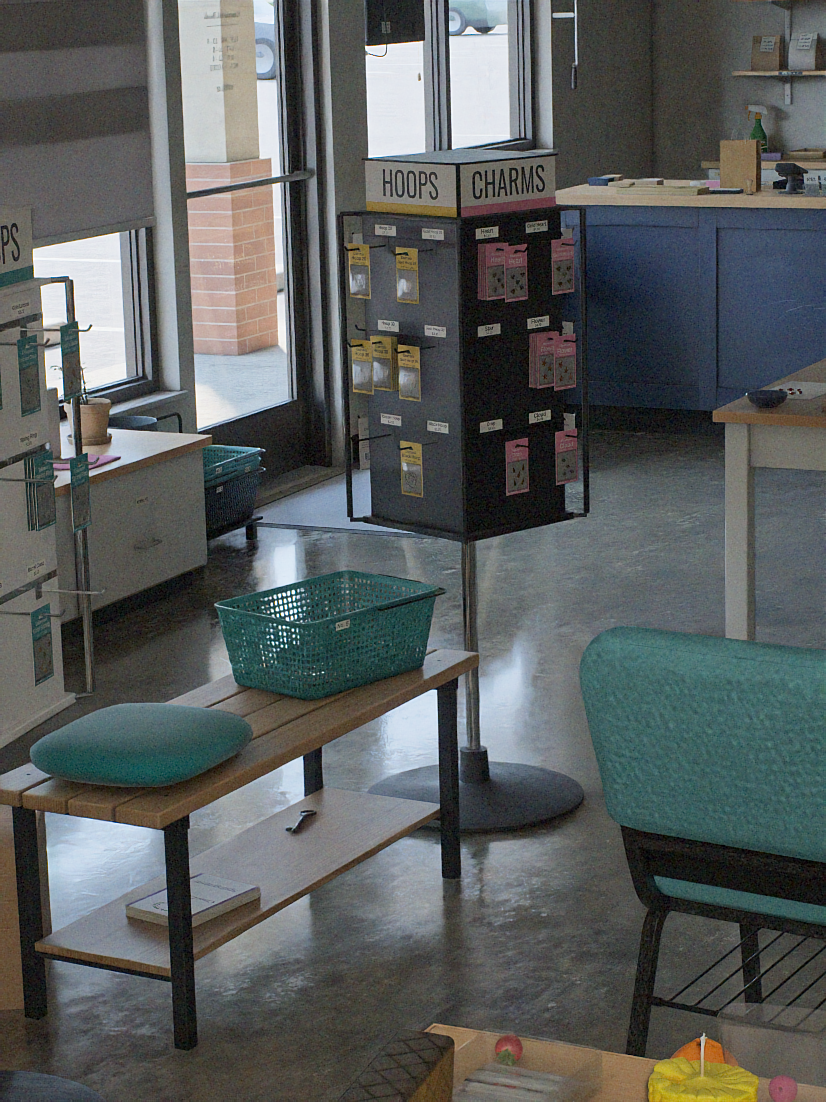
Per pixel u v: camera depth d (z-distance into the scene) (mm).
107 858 5601
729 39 12115
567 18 11386
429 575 8070
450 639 7310
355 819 5343
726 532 6361
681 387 10235
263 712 5011
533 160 5554
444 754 5363
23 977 4749
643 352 10287
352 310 9810
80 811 4510
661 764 4014
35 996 4744
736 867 4112
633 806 4095
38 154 8013
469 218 5430
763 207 9912
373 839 5219
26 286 3995
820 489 9176
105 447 7744
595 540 8483
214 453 8669
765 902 4148
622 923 5143
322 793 5515
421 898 5311
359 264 5556
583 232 5626
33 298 4046
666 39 12247
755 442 6300
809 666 3786
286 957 5017
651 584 7876
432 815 5373
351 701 5068
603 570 8071
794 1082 2089
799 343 10001
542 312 5627
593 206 10242
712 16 12128
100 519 7409
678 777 4009
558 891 5328
